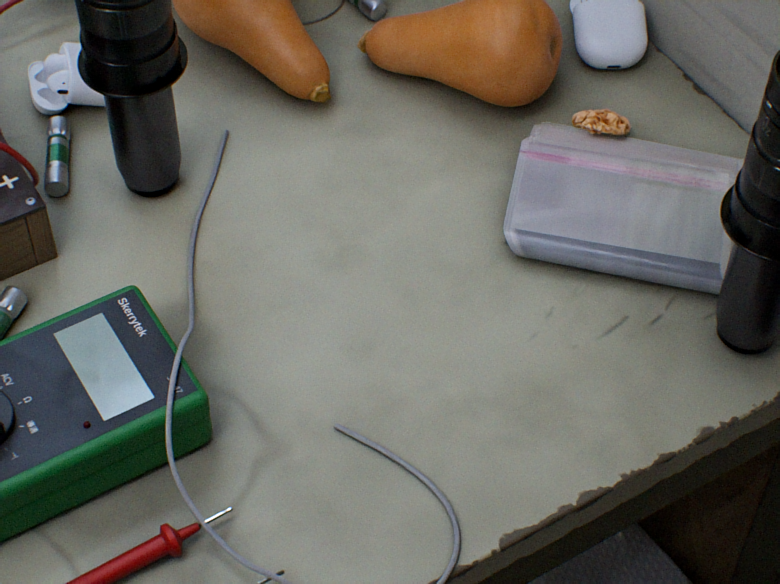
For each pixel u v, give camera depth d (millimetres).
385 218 858
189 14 908
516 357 797
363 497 743
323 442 763
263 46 897
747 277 750
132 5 747
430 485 744
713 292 817
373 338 804
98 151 888
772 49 859
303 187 872
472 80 883
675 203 844
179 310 815
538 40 871
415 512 738
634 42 923
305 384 785
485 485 748
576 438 766
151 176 844
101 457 717
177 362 738
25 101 914
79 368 739
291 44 895
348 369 791
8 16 962
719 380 789
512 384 786
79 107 911
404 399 780
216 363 793
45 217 810
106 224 852
